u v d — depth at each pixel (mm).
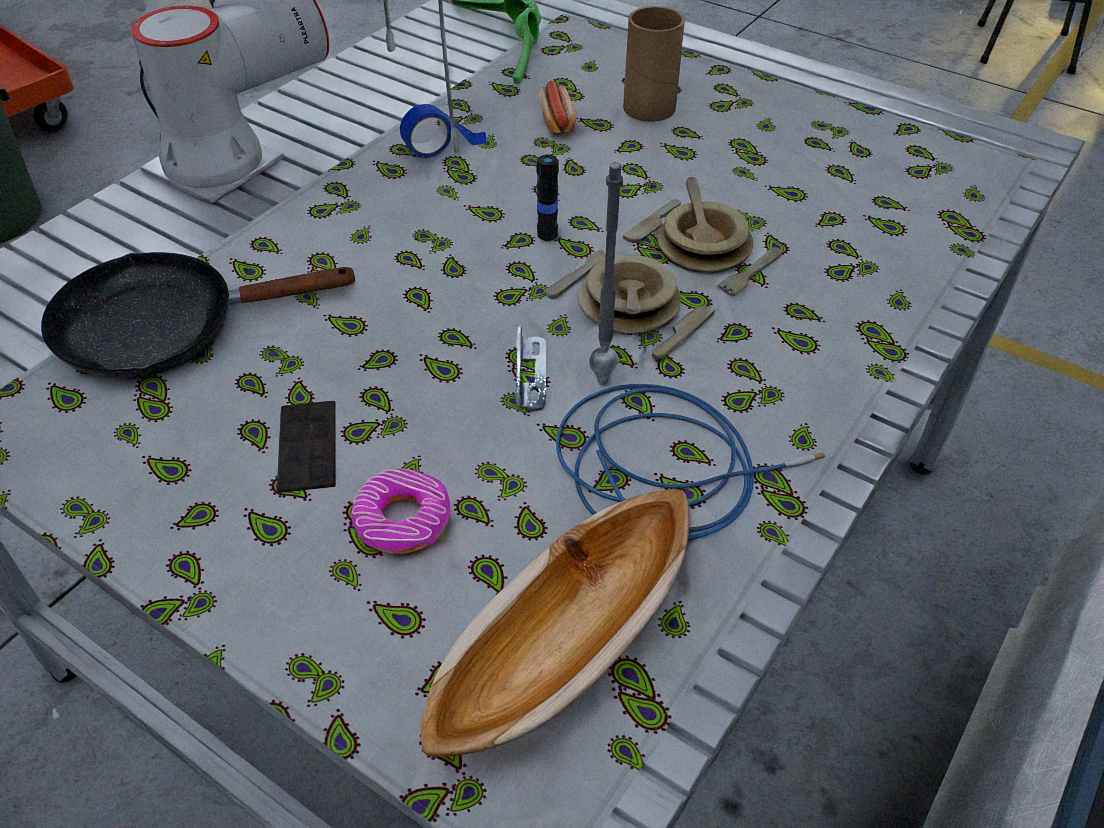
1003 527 2038
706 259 1355
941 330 1281
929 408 2014
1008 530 2033
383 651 964
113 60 3376
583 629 966
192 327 1272
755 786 1673
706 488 1100
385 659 958
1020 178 1507
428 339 1266
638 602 963
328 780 1682
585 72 1729
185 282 1328
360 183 1501
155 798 1661
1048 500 2085
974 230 1419
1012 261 1380
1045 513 2062
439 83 1706
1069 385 2315
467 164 1536
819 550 1045
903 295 1322
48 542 1070
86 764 1701
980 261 1373
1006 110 3145
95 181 2887
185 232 1421
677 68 1573
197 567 1030
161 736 1500
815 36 3483
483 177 1512
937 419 2021
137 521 1071
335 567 1030
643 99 1593
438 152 1550
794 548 1047
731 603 1000
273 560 1036
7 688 1798
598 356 1175
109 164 2947
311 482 1102
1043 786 857
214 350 1253
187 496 1094
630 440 1149
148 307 1299
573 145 1571
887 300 1316
